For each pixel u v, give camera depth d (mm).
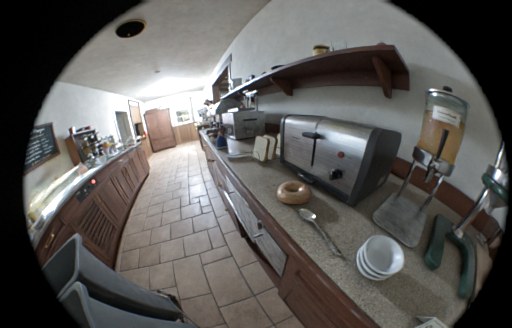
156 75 1646
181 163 3092
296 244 225
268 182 412
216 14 423
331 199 331
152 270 819
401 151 398
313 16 271
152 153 4485
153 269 831
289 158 449
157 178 2428
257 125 945
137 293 314
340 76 461
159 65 1268
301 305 357
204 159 3203
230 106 1228
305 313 351
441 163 126
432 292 67
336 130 258
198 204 1679
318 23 300
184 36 697
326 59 332
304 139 356
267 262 900
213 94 3083
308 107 769
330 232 241
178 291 709
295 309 461
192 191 1952
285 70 541
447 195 232
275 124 1134
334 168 302
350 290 136
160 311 347
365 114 480
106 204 930
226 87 4752
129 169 1676
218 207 1628
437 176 266
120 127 2384
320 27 318
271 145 511
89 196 662
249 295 754
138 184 1933
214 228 1334
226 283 832
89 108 781
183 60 1417
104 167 984
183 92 4072
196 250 1085
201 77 2752
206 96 4109
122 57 497
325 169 328
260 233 437
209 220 1433
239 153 669
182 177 2389
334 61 336
